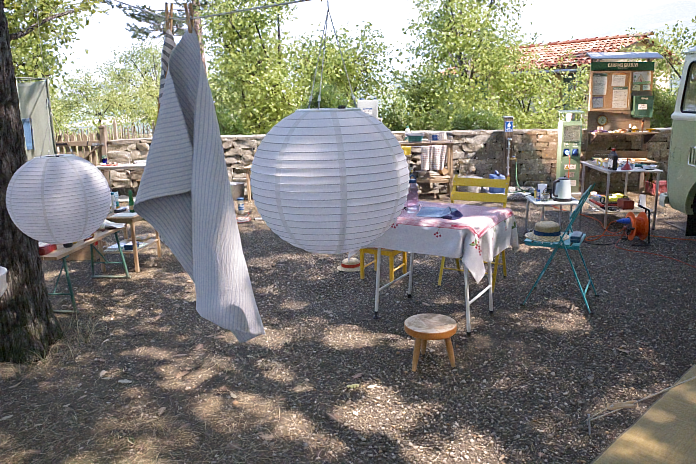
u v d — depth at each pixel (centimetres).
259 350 331.7
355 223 96.2
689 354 307.4
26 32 747.6
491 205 753.1
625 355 310.1
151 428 251.8
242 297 140.6
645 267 465.4
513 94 1257.3
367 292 426.6
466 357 314.9
